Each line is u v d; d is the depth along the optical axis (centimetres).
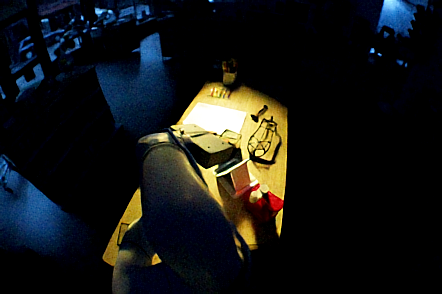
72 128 151.4
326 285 99.1
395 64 516.7
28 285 41.9
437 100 125.9
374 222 136.0
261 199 52.4
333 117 259.8
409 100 167.7
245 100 111.0
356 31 875.6
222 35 323.0
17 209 101.7
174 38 345.1
